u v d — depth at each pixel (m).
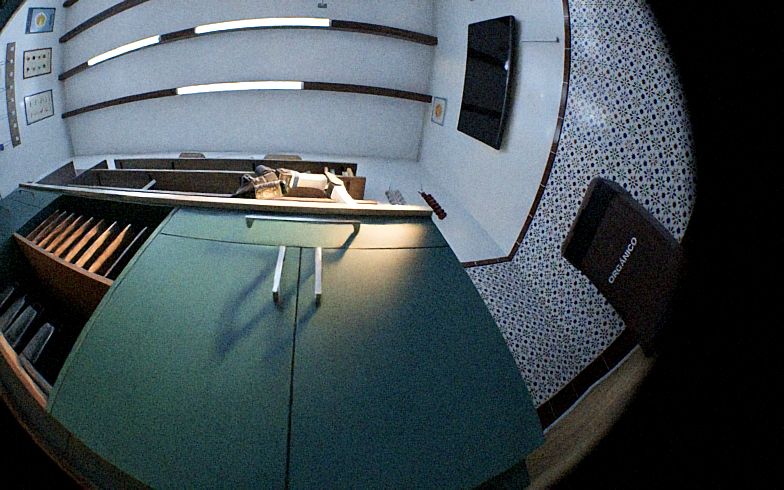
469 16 1.405
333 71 2.400
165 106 2.495
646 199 0.229
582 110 0.586
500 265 1.110
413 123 2.651
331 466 0.155
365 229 0.681
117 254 0.559
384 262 0.554
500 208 1.316
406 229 0.685
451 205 1.804
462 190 1.823
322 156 2.728
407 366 0.306
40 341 0.205
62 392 0.106
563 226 0.747
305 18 2.000
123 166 1.877
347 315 0.413
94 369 0.191
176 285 0.432
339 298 0.452
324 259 0.560
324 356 0.332
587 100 0.538
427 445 0.167
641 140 0.243
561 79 0.689
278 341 0.353
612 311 0.306
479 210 1.564
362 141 2.758
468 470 0.102
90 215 0.746
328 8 2.072
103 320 0.292
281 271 0.514
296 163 1.905
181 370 0.265
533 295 0.851
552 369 0.433
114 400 0.162
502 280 0.999
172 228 0.613
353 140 2.753
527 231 1.028
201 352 0.306
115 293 0.363
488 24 1.129
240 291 0.449
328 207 0.743
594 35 0.356
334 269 0.530
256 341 0.348
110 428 0.112
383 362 0.318
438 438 0.174
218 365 0.292
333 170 1.800
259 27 2.060
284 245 0.599
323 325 0.391
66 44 1.776
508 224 1.219
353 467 0.152
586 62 0.476
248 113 2.595
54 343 0.249
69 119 2.389
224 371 0.284
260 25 2.008
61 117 2.203
